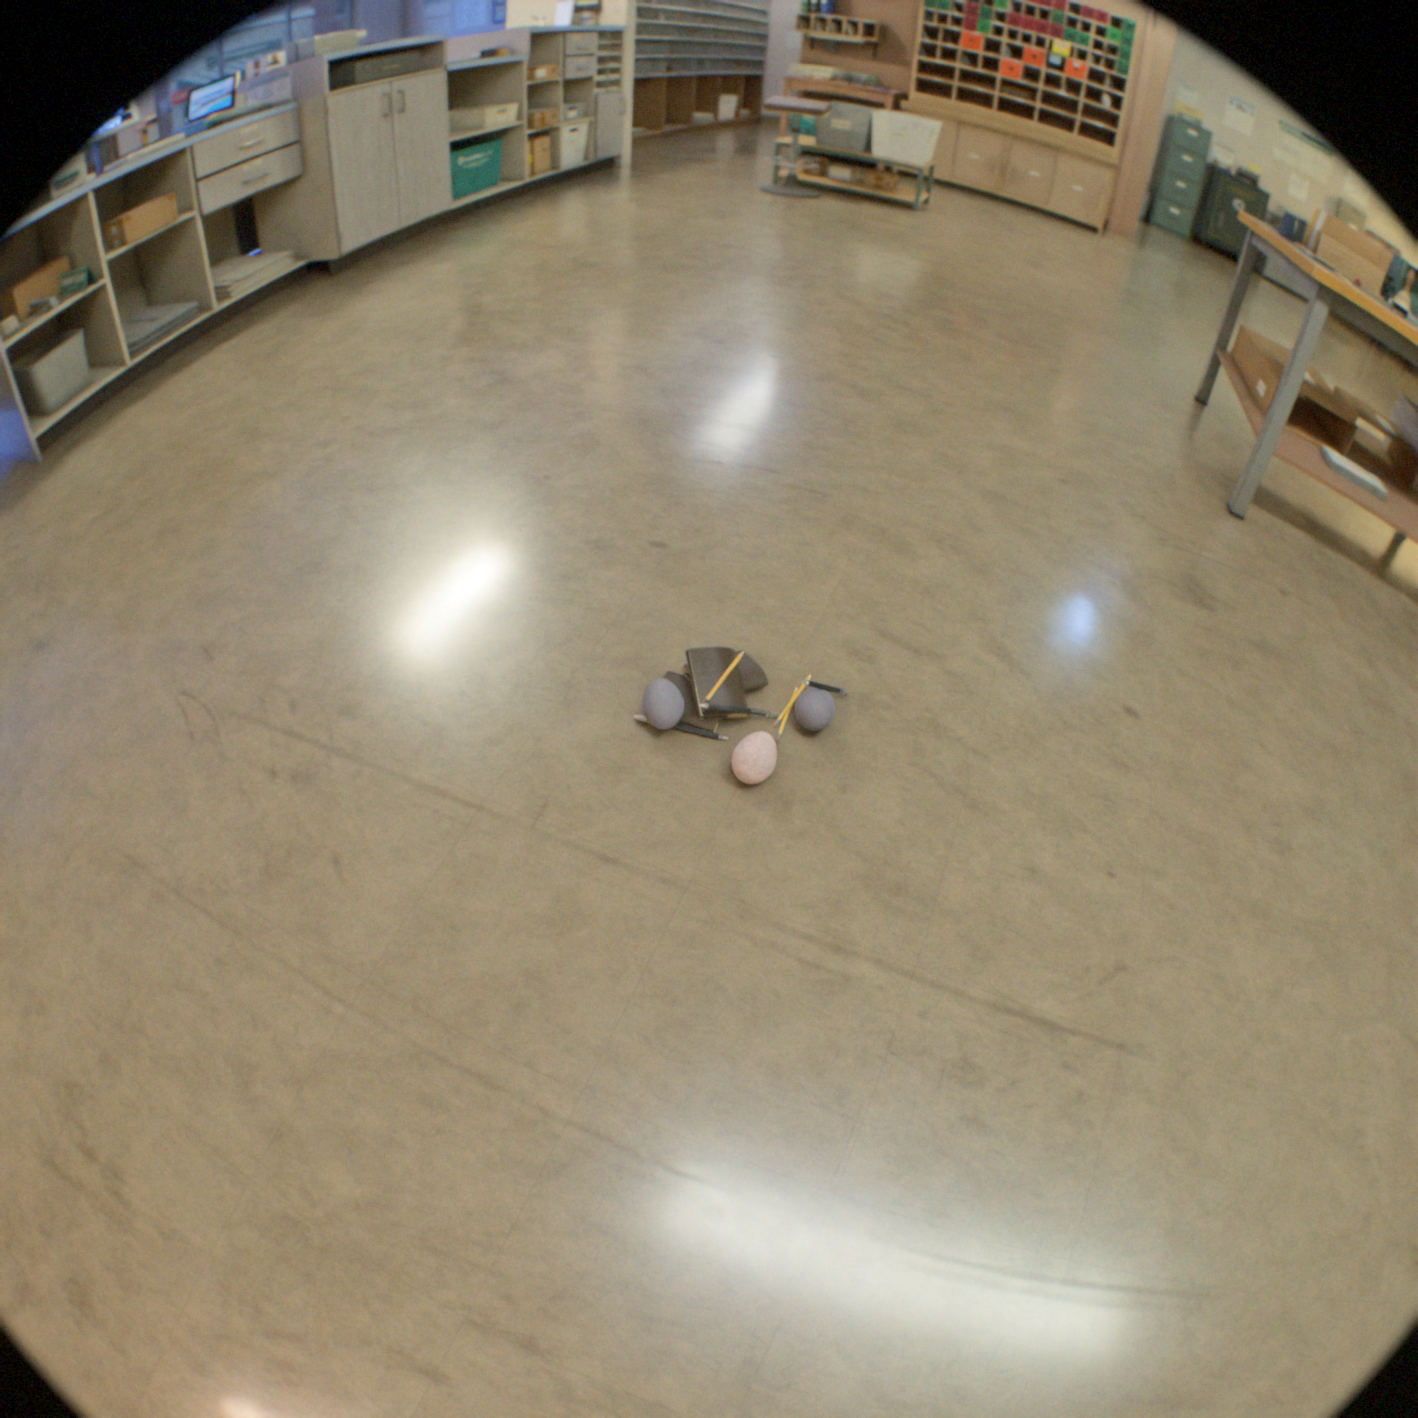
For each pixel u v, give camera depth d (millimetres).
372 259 2722
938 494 1611
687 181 3665
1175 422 2069
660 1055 897
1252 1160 800
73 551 1461
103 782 1070
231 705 1177
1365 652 1466
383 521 1476
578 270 2462
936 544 1497
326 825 1054
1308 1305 654
